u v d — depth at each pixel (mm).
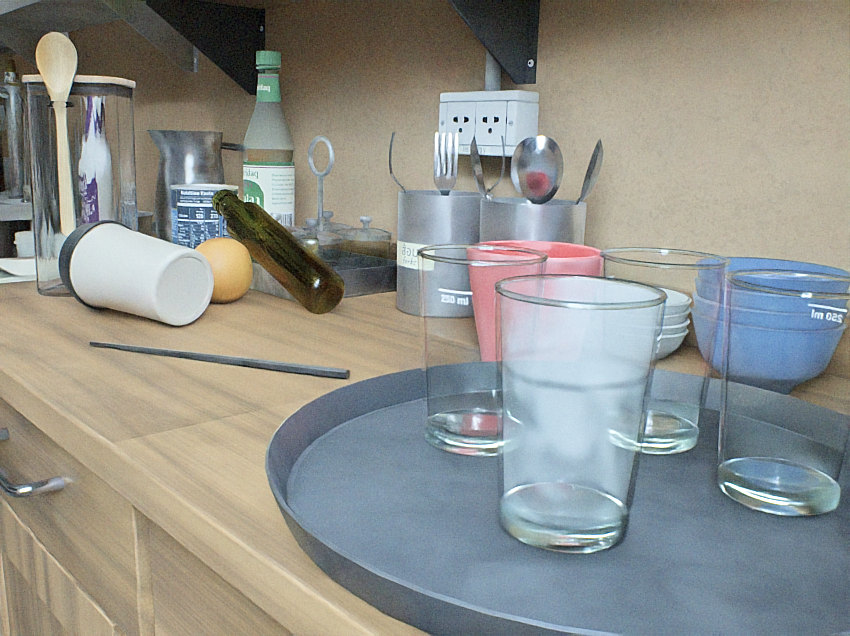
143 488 440
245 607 402
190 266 767
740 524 385
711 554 355
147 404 546
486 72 921
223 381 604
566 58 863
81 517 569
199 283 782
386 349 712
